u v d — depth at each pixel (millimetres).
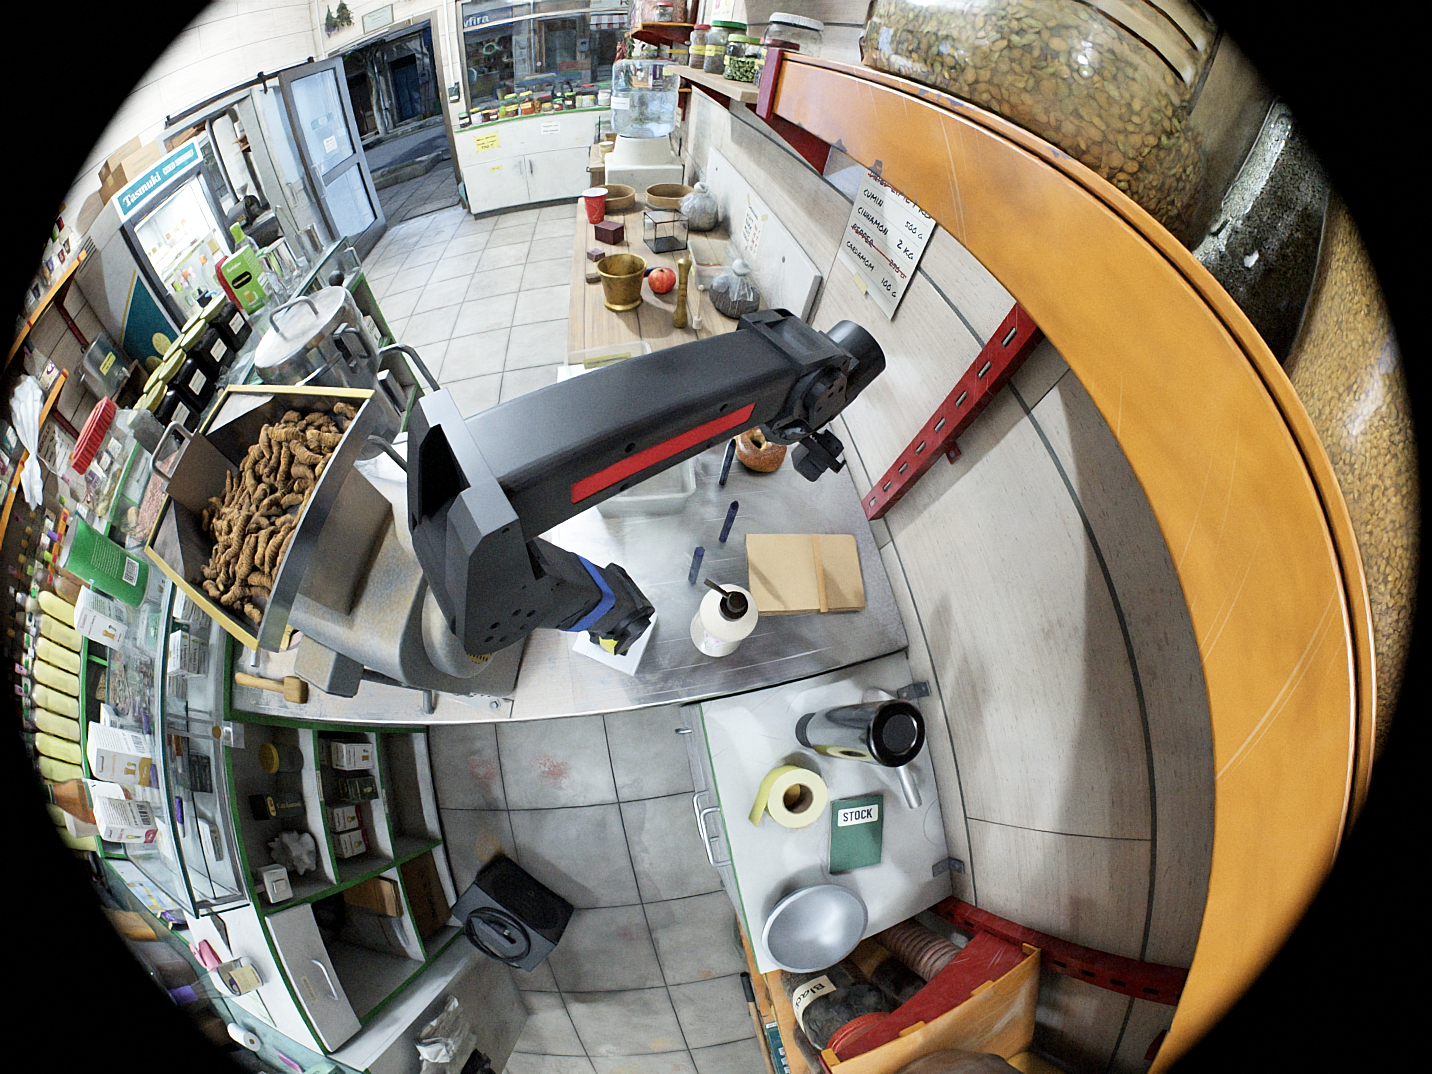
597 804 1152
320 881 419
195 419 407
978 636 442
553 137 2265
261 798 392
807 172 620
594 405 180
